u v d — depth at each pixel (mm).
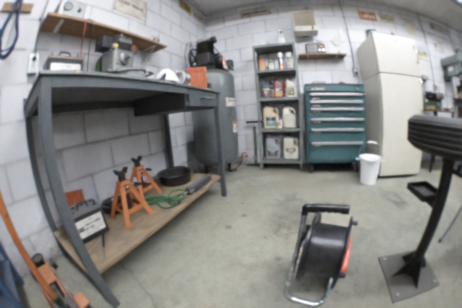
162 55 1617
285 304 494
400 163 1316
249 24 2216
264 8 2086
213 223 1154
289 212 1201
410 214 764
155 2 1381
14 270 237
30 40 421
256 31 2207
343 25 1761
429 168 1231
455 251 250
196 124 1924
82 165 902
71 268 561
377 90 1395
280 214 1192
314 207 514
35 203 548
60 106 699
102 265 481
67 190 778
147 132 1497
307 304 458
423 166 1439
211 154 1902
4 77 321
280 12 2028
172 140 1837
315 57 1965
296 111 2248
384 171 1404
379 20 1509
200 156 1968
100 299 446
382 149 1389
